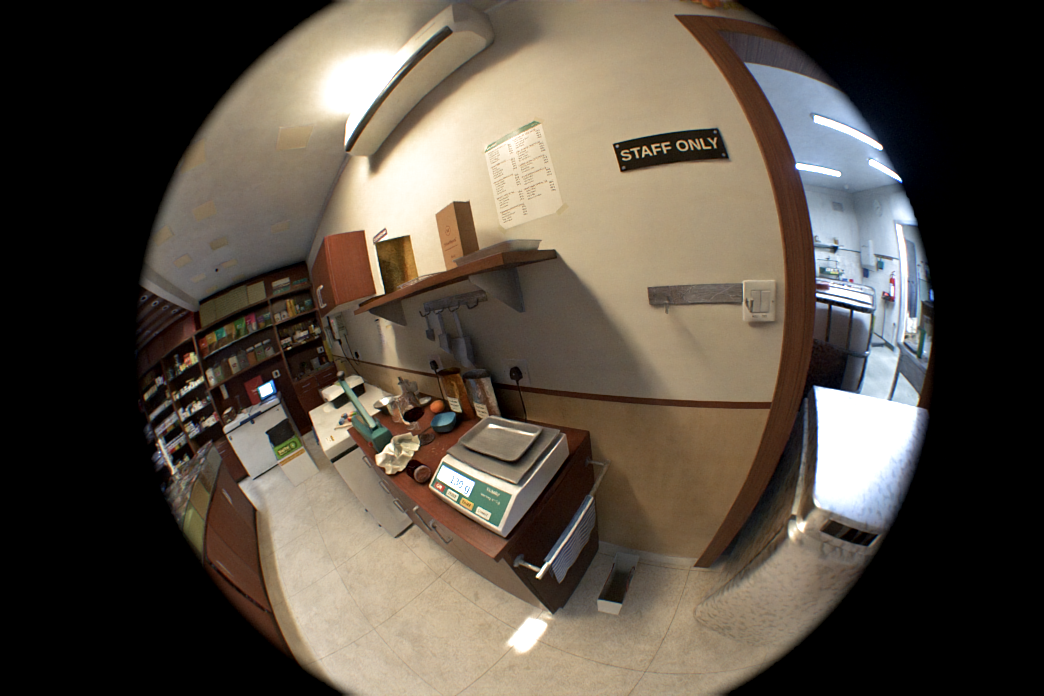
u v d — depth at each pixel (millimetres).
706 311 467
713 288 439
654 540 789
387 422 1036
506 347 834
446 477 563
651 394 610
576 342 683
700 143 324
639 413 648
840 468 177
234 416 1441
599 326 629
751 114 206
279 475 1637
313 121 543
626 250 522
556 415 821
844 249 1628
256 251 1422
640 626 494
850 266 1625
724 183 339
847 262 1660
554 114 457
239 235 932
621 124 396
